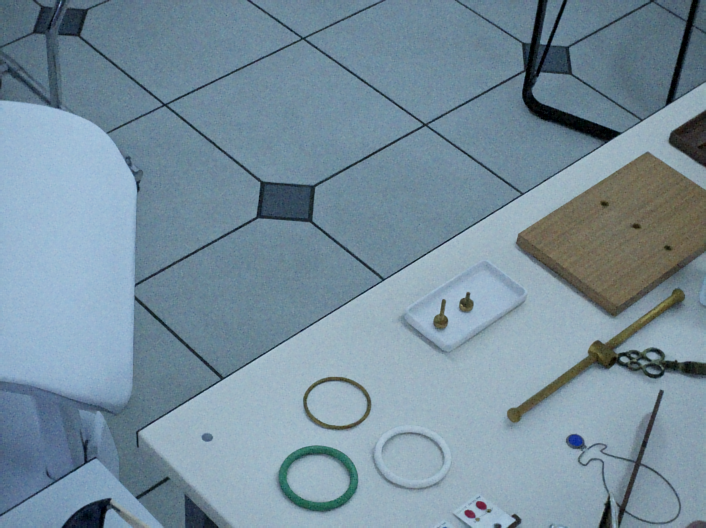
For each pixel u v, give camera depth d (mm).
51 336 1821
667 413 1547
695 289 1685
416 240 2967
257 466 1461
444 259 1692
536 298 1657
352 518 1423
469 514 1428
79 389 1800
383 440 1486
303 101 3264
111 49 3355
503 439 1507
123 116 3185
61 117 2125
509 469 1480
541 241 1698
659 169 1807
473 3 3588
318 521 1418
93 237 1987
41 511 1402
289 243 2935
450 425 1516
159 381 2654
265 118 3212
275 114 3224
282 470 1449
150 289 2817
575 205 1748
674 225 1735
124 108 3205
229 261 2887
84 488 1425
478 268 1676
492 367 1578
